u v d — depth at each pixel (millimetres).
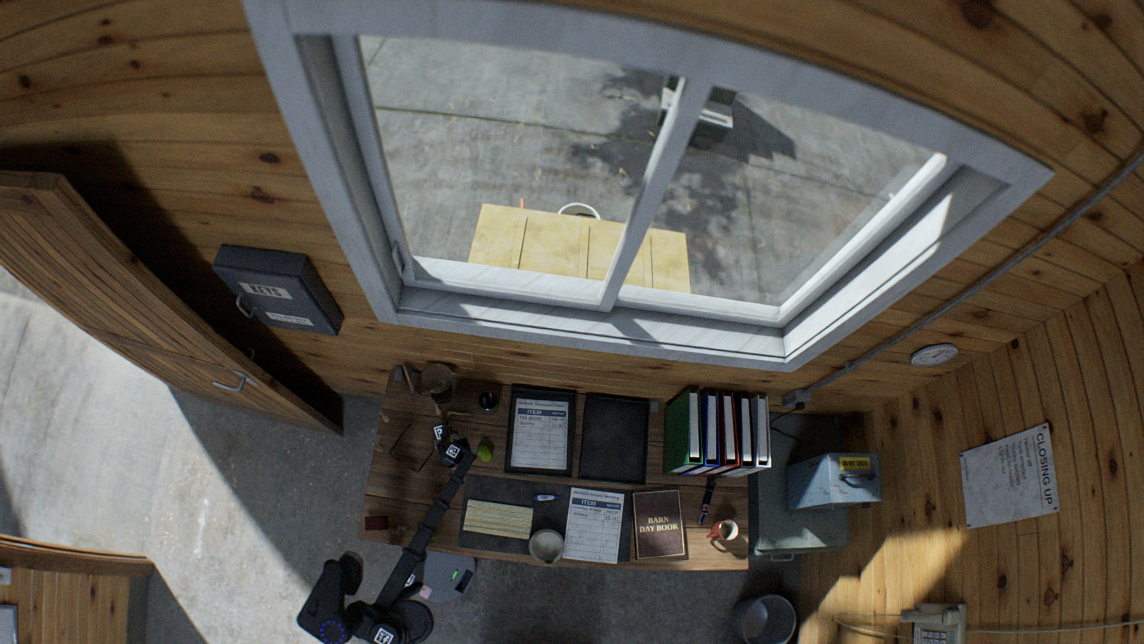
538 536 1646
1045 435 1071
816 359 1497
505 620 2127
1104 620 642
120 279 871
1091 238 775
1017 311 1109
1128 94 441
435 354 1691
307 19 534
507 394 1908
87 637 1169
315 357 1866
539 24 553
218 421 2291
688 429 1652
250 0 494
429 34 568
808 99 615
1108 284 905
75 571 1218
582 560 1663
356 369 1951
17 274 980
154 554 1868
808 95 609
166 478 2076
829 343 1337
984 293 1046
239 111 700
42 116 618
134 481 2012
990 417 1320
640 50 579
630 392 1912
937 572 1375
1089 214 712
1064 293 993
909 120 613
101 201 919
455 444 1375
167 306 982
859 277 1151
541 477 1782
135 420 2164
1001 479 1207
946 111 601
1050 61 463
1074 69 459
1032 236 817
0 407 1859
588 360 1625
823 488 1633
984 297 1063
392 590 1162
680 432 1730
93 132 696
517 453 1802
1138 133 493
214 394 2046
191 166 821
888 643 1486
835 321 1248
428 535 1252
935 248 890
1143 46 355
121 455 2051
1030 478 1091
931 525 1477
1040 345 1152
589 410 1925
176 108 675
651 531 1724
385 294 1254
